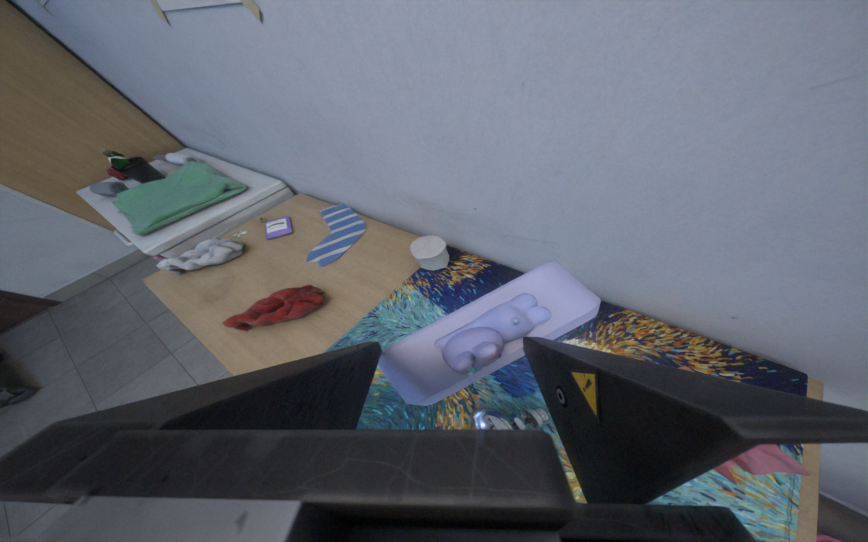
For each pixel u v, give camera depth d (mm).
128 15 455
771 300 284
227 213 724
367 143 418
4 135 778
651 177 237
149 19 433
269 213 742
